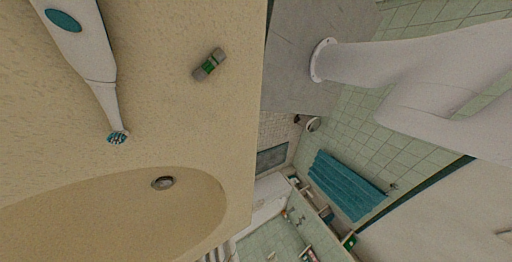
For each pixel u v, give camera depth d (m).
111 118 0.143
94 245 0.322
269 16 0.272
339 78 0.345
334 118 1.409
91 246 0.318
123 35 0.127
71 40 0.104
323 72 0.374
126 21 0.124
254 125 0.270
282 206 2.169
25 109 0.126
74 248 0.294
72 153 0.154
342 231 1.662
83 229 0.306
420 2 0.821
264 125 1.411
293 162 2.262
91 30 0.107
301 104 0.468
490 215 0.787
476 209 0.815
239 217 0.478
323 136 1.584
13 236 0.224
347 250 1.382
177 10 0.135
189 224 0.461
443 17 0.768
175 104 0.176
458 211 0.866
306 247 1.769
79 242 0.301
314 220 1.628
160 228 0.432
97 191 0.308
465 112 0.761
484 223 0.809
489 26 0.185
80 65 0.112
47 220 0.256
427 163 0.909
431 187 0.928
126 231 0.377
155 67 0.148
